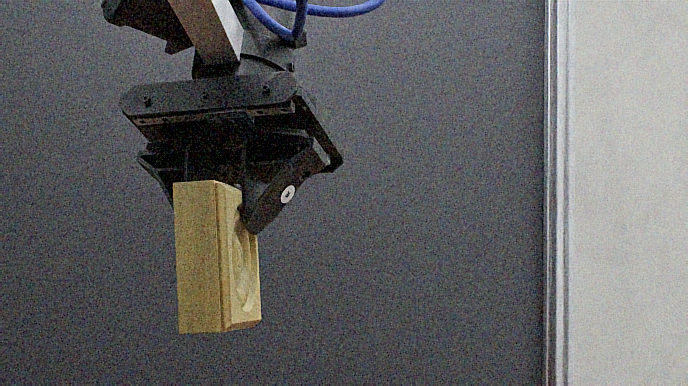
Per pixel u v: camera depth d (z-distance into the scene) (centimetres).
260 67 75.5
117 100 138.2
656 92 222.2
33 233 133.2
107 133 137.5
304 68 149.2
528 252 163.5
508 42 163.4
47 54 134.7
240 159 77.4
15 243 132.3
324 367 148.8
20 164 132.9
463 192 159.1
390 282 153.6
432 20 158.0
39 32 134.4
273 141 73.8
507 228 162.1
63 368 134.1
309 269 148.4
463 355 158.1
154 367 138.9
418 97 156.6
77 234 135.5
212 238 68.3
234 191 70.8
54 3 135.3
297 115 73.4
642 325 218.5
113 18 75.1
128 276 138.0
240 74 74.9
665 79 223.3
